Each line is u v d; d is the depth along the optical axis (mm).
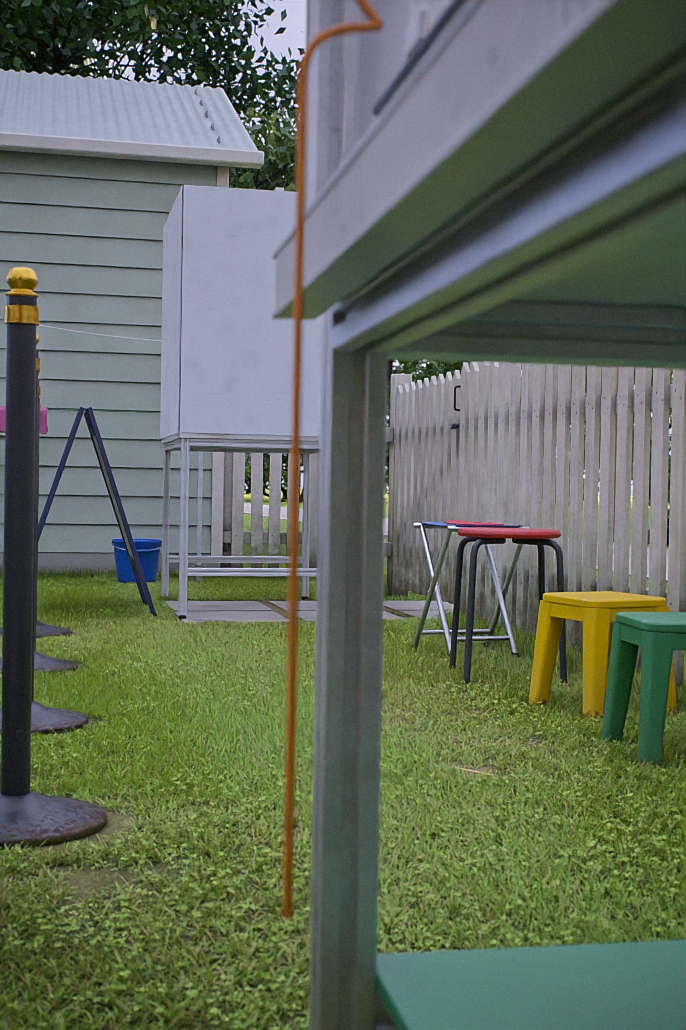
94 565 7686
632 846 2117
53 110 8265
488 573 5098
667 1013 865
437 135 466
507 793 2447
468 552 5341
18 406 2167
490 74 404
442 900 1844
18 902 1788
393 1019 871
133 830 2174
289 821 622
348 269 690
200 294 5514
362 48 970
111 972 1513
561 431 4400
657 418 3714
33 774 2586
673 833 2228
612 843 2116
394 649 4554
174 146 7600
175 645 4544
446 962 951
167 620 5409
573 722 3214
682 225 660
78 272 7634
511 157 451
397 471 6657
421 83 491
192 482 7804
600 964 952
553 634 3466
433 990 897
